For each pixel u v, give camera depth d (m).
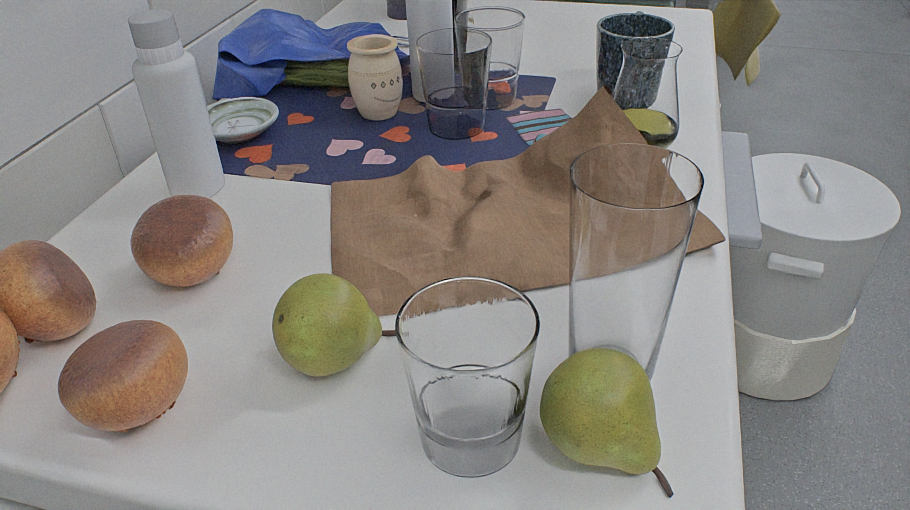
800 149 2.510
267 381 0.503
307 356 0.468
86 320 0.532
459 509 0.416
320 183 0.718
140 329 0.458
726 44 1.454
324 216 0.671
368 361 0.516
